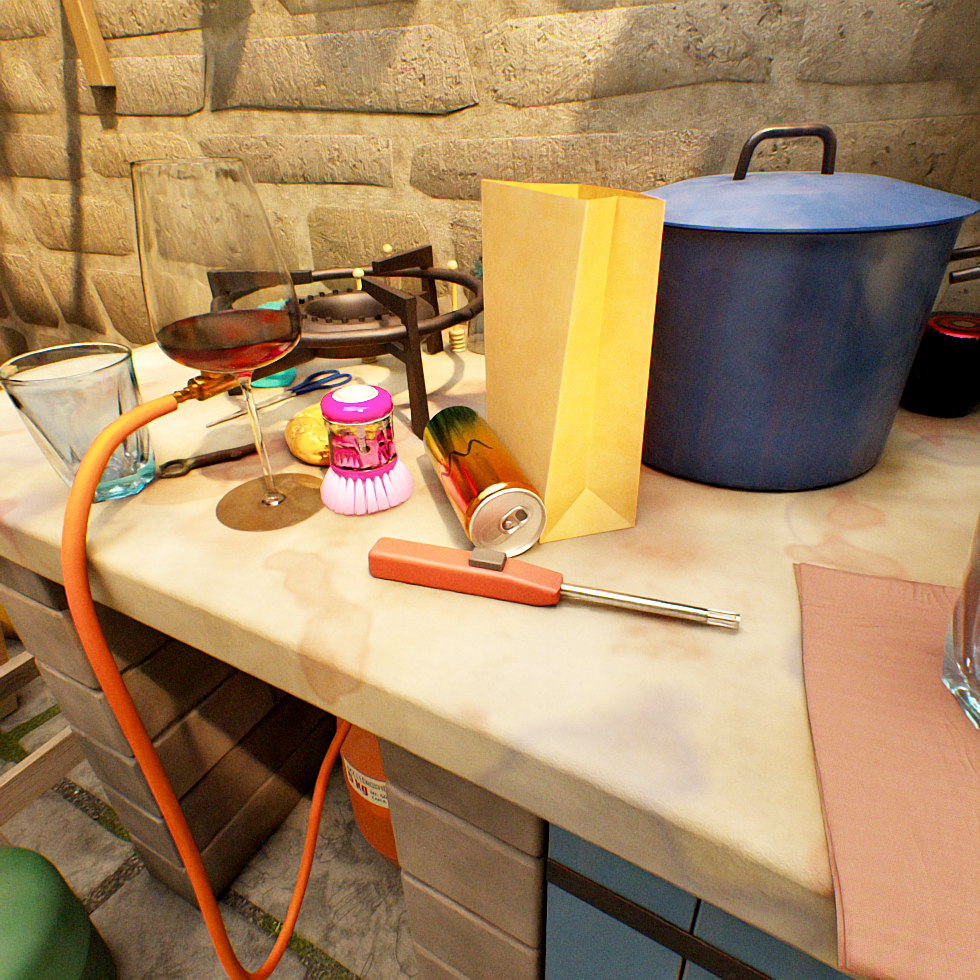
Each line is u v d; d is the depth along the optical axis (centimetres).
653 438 51.5
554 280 38.3
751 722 31.1
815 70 59.9
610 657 35.0
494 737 31.6
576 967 47.0
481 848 46.2
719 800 27.7
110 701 49.5
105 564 44.8
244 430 61.9
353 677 35.4
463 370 74.8
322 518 47.9
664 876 29.9
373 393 46.2
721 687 33.0
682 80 65.1
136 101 101.6
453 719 32.6
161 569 43.1
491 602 39.2
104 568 44.9
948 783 28.0
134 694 77.9
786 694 32.6
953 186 59.0
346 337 53.0
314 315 66.1
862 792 27.6
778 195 42.5
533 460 44.2
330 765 80.4
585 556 42.9
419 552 40.3
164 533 46.8
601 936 43.2
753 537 44.3
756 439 46.9
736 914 28.6
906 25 55.8
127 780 84.2
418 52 76.6
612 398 41.2
